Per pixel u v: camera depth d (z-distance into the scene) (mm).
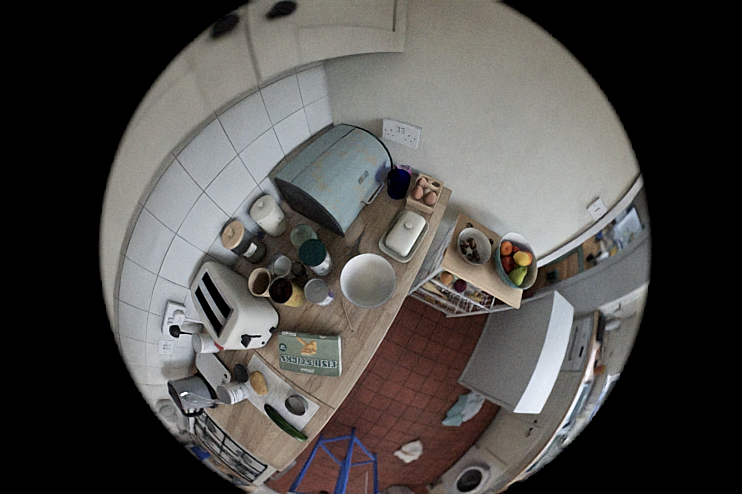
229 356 396
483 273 608
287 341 419
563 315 574
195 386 231
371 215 630
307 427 321
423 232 593
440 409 979
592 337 351
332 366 398
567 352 559
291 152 563
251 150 400
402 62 318
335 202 509
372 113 553
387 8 96
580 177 242
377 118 566
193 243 330
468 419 888
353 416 963
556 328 550
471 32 124
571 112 122
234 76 72
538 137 284
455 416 864
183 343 301
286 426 288
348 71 405
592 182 203
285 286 491
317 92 468
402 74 360
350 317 489
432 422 919
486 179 548
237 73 72
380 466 664
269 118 384
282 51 91
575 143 184
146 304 144
